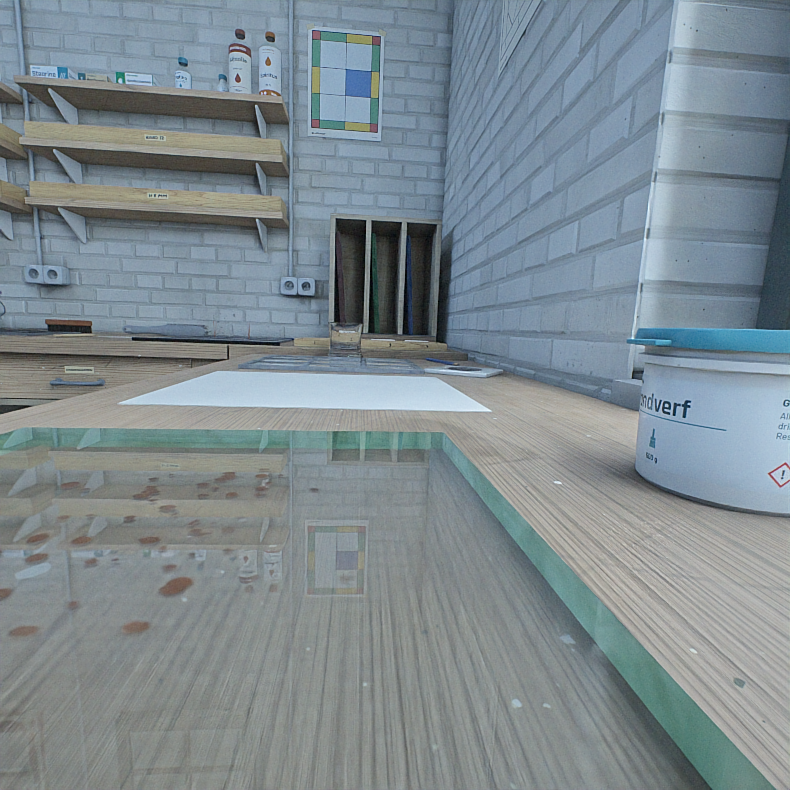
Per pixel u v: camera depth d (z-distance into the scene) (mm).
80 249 1740
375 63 1709
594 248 622
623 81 560
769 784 67
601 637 110
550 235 769
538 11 845
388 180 1786
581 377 649
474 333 1266
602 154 605
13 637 106
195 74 1671
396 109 1744
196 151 1561
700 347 199
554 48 768
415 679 98
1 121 1646
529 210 870
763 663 108
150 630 111
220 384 544
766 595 137
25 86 1510
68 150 1557
